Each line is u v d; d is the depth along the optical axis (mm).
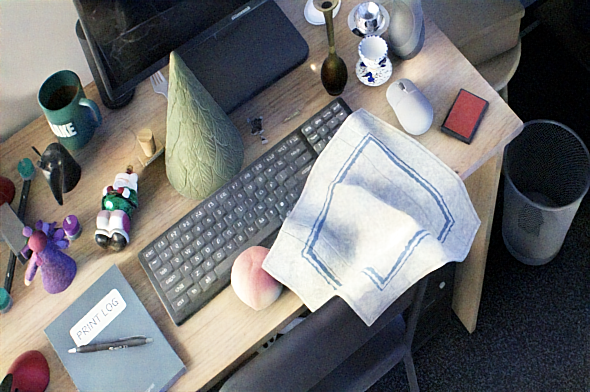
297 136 1302
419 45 1394
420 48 1404
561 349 1953
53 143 1223
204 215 1222
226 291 1184
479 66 1811
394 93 1346
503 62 1819
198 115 1172
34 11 1236
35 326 1145
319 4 1237
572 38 2213
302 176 1265
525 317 1996
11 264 1178
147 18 1184
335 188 1235
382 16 1467
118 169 1294
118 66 1193
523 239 2107
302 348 1064
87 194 1267
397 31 1365
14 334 1136
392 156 1308
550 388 1901
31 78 1308
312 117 1329
